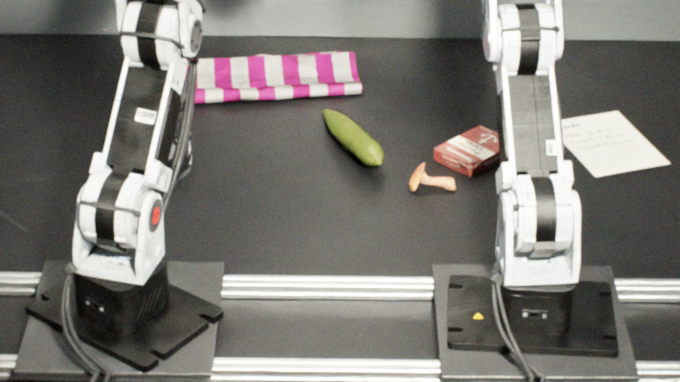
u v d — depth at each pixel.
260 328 1.669
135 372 1.558
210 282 1.697
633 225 1.859
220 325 1.673
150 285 1.598
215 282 1.698
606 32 2.294
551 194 1.555
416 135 2.042
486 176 1.953
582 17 2.280
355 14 2.277
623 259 1.795
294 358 1.625
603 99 2.138
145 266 1.582
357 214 1.871
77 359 1.575
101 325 1.608
